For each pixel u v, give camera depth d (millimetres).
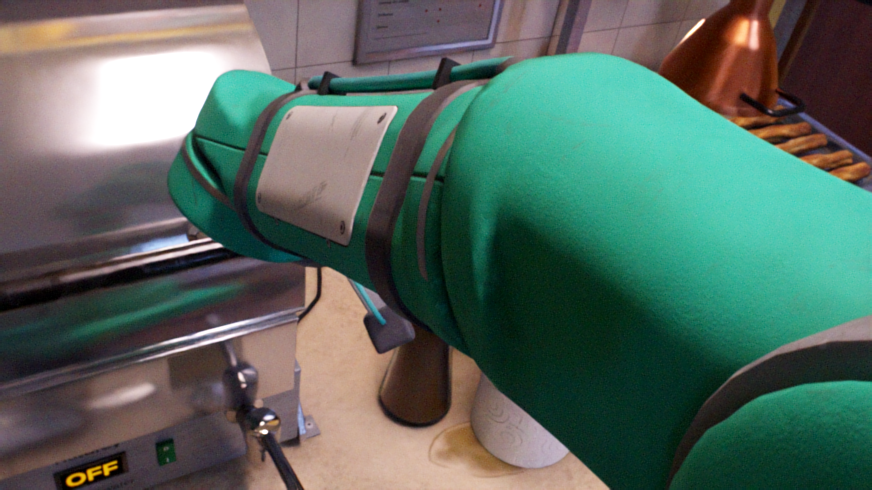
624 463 154
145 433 711
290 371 756
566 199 159
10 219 568
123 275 557
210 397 723
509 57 227
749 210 138
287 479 683
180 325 660
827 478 92
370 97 295
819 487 93
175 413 714
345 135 276
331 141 285
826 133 1444
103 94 603
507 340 179
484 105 183
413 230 200
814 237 130
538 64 188
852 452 90
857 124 2682
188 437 777
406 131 231
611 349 150
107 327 625
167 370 675
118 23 631
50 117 584
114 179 599
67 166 584
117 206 601
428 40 1234
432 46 1238
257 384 744
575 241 156
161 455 765
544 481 893
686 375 134
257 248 411
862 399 91
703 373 131
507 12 1282
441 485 869
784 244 130
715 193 144
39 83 587
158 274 571
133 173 605
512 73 186
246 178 354
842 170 1326
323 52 1161
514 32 1315
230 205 397
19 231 571
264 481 841
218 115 390
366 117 268
